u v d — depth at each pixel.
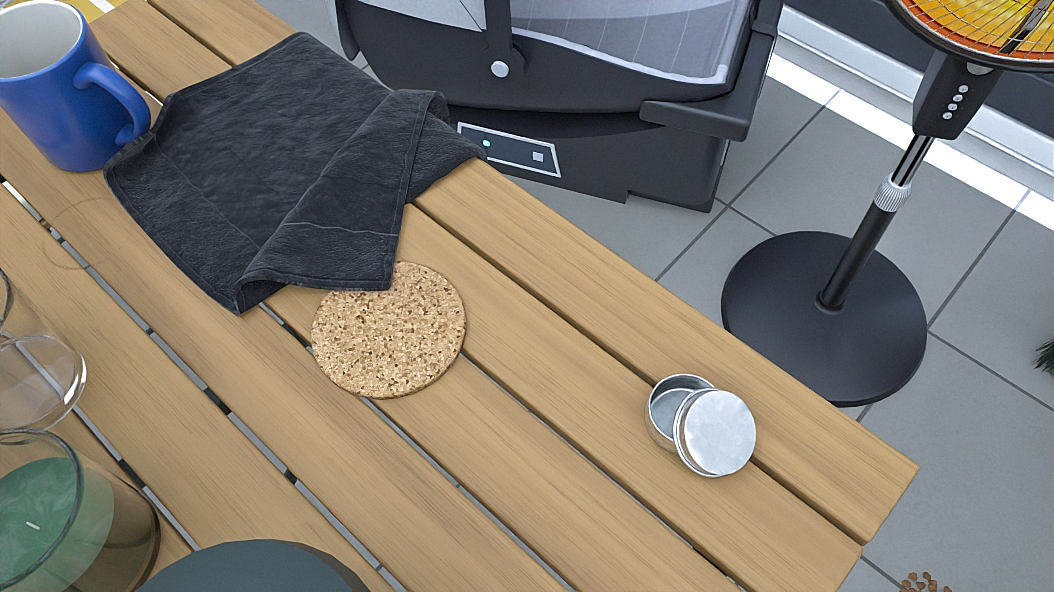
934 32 0.750
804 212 1.463
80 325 0.522
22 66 0.571
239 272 0.536
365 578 0.434
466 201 0.567
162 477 0.467
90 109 0.550
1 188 0.586
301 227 0.537
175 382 0.499
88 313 0.527
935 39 0.750
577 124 1.398
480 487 0.458
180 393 0.495
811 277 1.338
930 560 1.138
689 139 1.289
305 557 0.277
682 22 1.409
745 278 1.364
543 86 1.287
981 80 0.852
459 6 1.182
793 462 0.460
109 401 0.493
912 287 1.352
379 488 0.459
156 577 0.275
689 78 1.211
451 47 1.283
